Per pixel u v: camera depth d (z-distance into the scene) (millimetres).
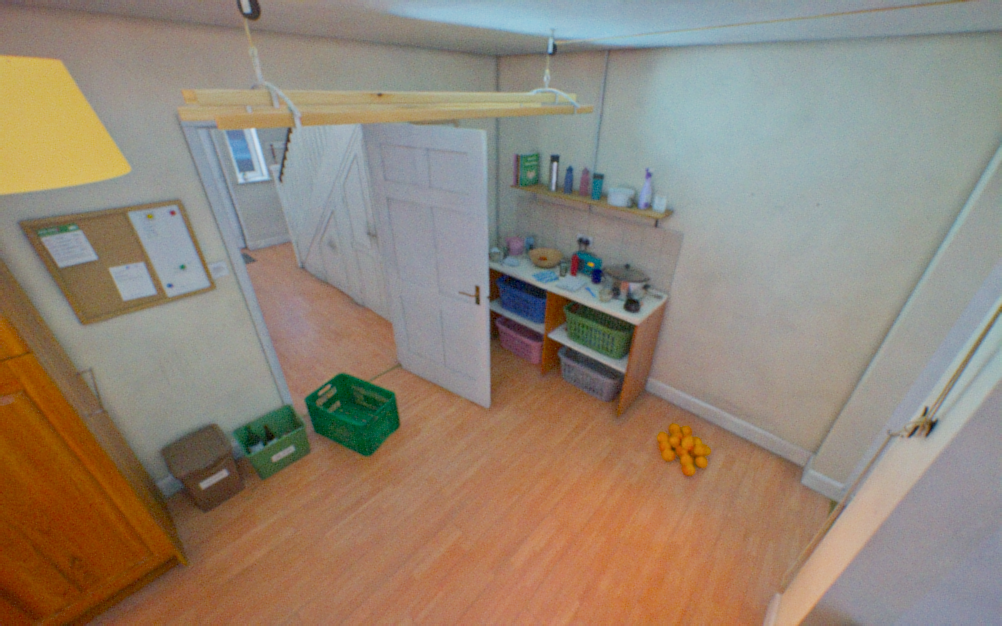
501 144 3389
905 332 1916
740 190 2307
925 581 1107
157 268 1958
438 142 2238
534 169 3164
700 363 2878
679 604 1911
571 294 2828
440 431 2846
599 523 2262
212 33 1824
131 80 1684
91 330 1860
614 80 2562
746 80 2102
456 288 2685
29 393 1358
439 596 1922
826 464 2387
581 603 1907
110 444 1729
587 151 2872
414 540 2157
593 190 2786
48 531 1528
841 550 1340
